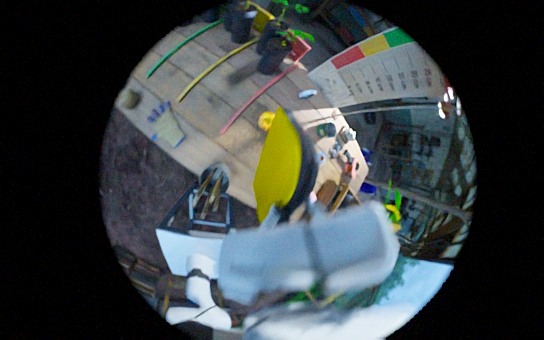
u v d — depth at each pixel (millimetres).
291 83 440
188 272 292
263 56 268
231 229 562
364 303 2347
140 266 520
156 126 231
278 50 224
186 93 257
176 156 315
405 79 172
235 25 158
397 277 19059
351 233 88
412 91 185
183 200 608
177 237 340
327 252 84
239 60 305
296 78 441
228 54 263
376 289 2931
